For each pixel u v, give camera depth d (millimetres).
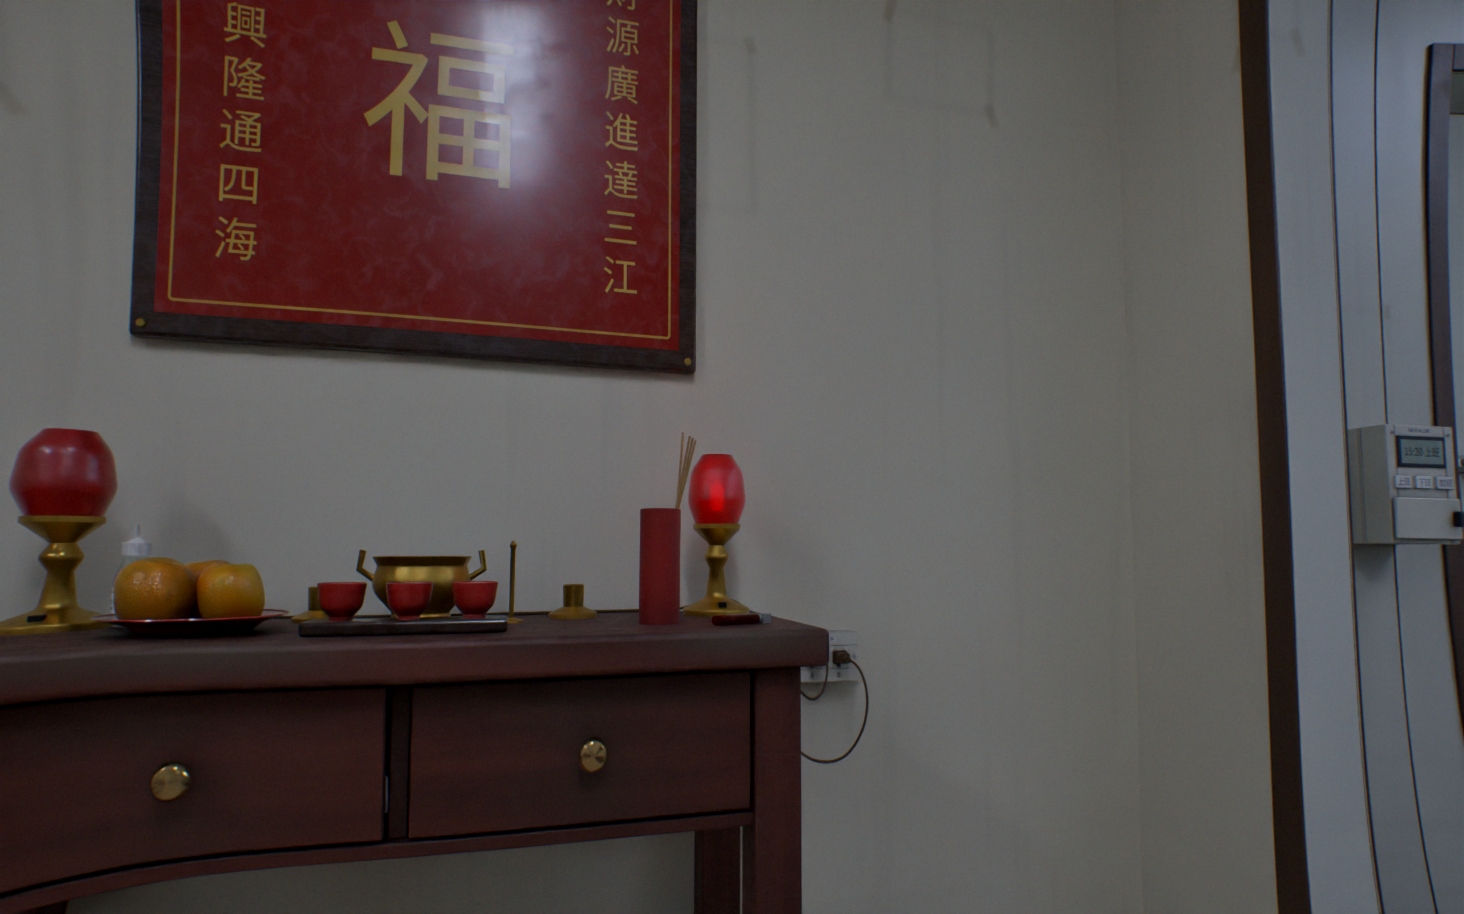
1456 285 3232
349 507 1236
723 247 1431
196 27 1203
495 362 1310
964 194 1574
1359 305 1843
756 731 1014
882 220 1521
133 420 1165
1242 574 1380
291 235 1219
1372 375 1839
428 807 909
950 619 1503
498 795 930
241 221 1201
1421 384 1877
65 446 1006
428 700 916
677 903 1331
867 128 1526
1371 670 1778
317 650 862
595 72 1366
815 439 1454
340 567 1227
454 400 1289
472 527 1283
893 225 1527
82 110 1178
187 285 1176
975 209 1579
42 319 1147
